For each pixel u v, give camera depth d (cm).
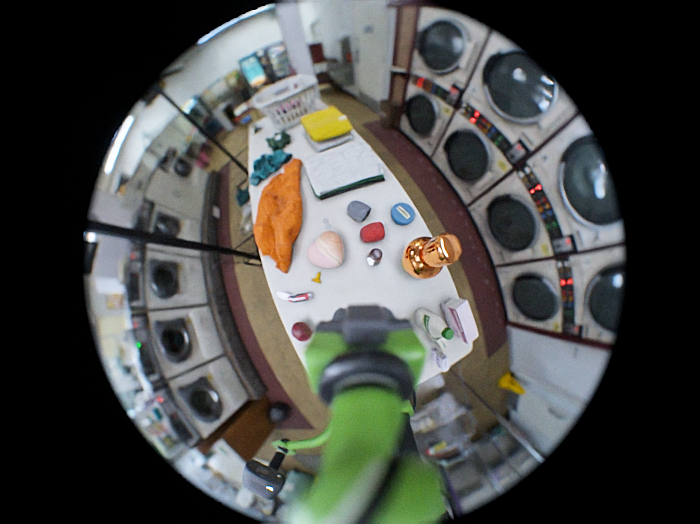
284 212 50.1
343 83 140.3
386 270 51.0
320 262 47.3
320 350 8.3
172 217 81.1
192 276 105.2
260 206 53.6
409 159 150.7
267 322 137.4
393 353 7.4
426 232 51.6
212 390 63.3
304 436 112.3
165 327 50.8
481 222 119.0
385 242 52.2
